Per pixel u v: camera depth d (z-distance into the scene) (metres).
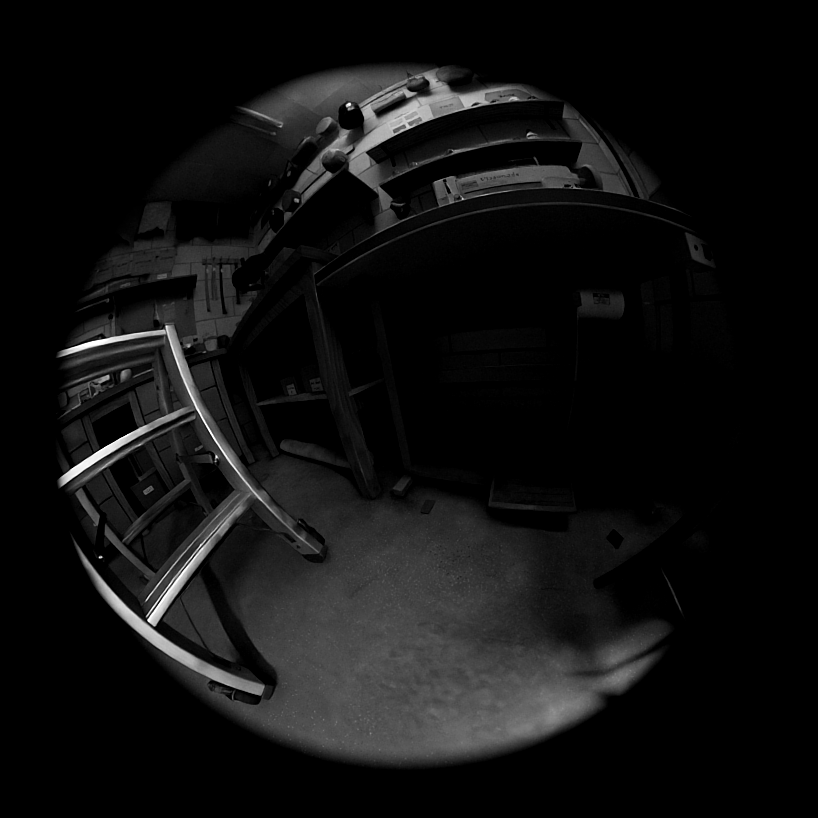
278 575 0.359
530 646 0.136
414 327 0.714
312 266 0.387
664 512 0.178
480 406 0.873
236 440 1.010
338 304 0.852
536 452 0.500
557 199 0.111
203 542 0.173
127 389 0.301
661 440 0.220
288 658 0.142
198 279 0.798
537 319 0.598
